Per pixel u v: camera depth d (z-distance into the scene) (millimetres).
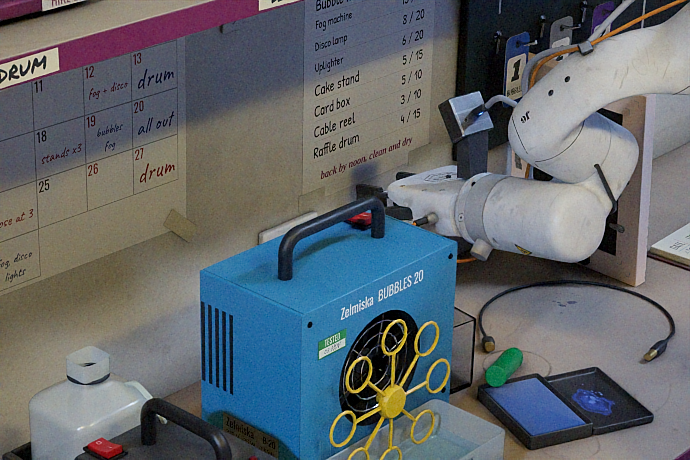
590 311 1942
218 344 1529
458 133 1719
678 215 2193
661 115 2344
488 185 1706
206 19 1241
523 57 1973
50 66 1143
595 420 1718
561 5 2056
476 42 1948
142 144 1614
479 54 1959
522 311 1939
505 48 1995
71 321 1613
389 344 1594
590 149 1627
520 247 1671
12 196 1512
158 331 1709
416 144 1940
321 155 1818
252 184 1749
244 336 1501
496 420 1719
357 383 1580
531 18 2017
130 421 1456
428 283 1568
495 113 2019
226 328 1515
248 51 1686
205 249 1725
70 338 1619
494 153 2065
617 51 1581
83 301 1618
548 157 1614
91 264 1611
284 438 1505
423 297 1569
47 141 1524
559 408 1716
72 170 1557
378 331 1687
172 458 1405
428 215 1732
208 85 1658
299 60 1747
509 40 1942
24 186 1519
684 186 2280
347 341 1501
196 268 1723
